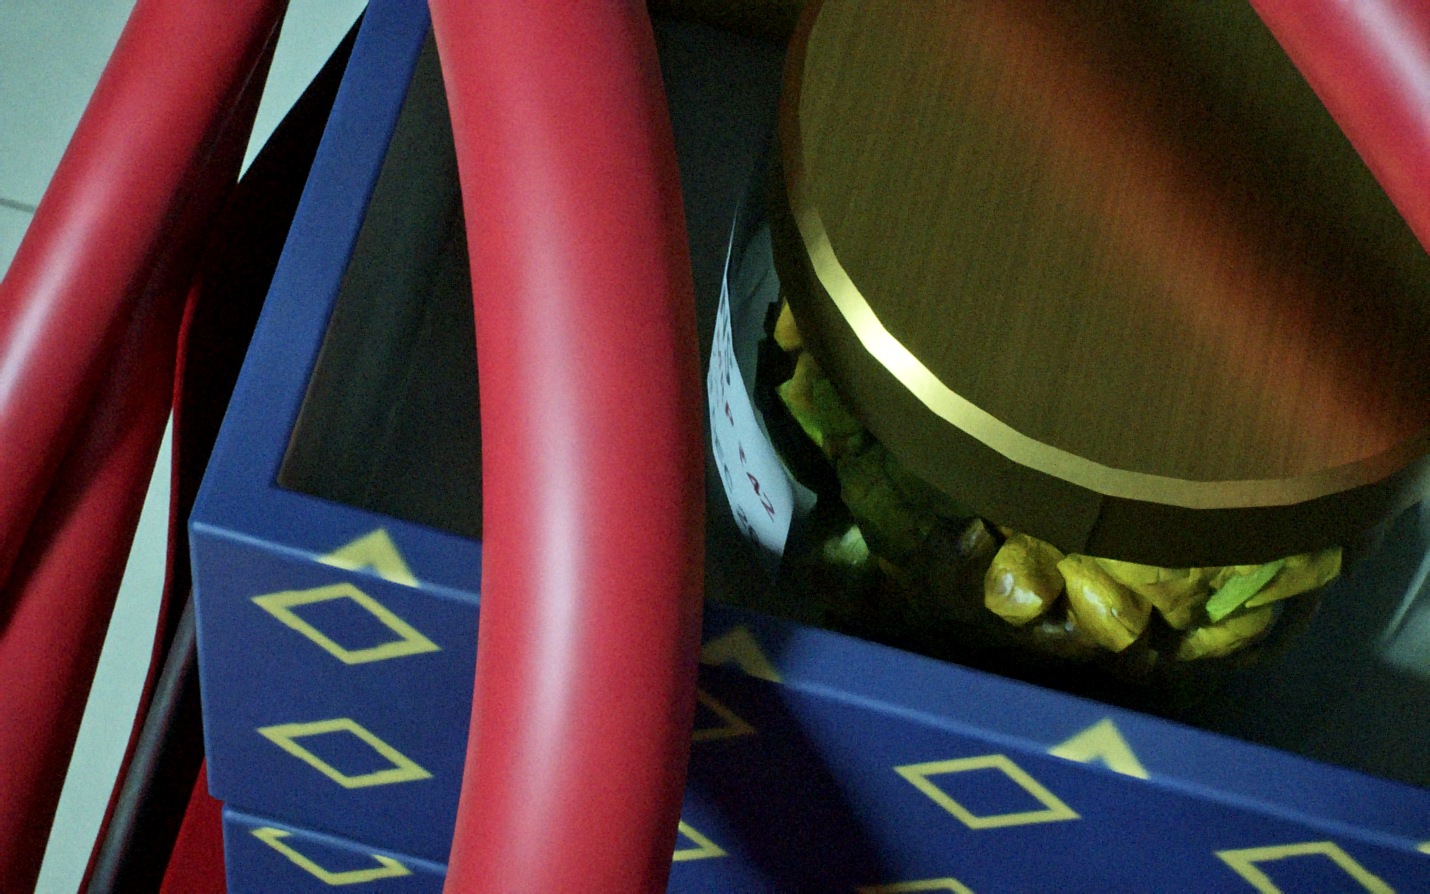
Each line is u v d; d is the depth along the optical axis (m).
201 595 0.304
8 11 1.328
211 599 0.304
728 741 0.304
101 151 0.475
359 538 0.295
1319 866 0.297
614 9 0.288
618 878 0.281
